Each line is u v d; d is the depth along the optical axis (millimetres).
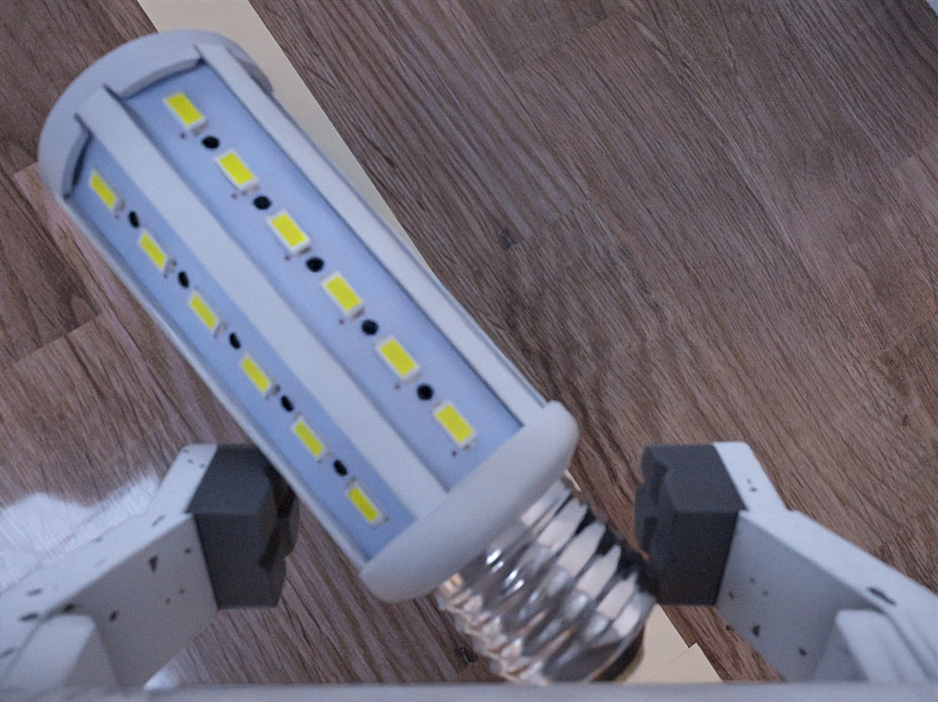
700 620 271
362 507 87
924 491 289
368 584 90
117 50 89
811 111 303
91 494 248
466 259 276
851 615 73
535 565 85
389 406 85
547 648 84
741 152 297
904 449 290
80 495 248
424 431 85
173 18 272
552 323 277
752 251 292
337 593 255
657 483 99
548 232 281
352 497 88
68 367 252
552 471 86
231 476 94
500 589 86
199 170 89
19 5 265
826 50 308
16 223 256
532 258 279
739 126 298
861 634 70
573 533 88
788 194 297
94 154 92
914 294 299
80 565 79
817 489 283
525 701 56
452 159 280
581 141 288
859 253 298
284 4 278
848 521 283
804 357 289
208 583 93
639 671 265
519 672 88
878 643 69
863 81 308
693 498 91
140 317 257
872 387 292
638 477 274
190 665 246
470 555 83
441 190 278
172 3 273
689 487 93
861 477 286
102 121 88
